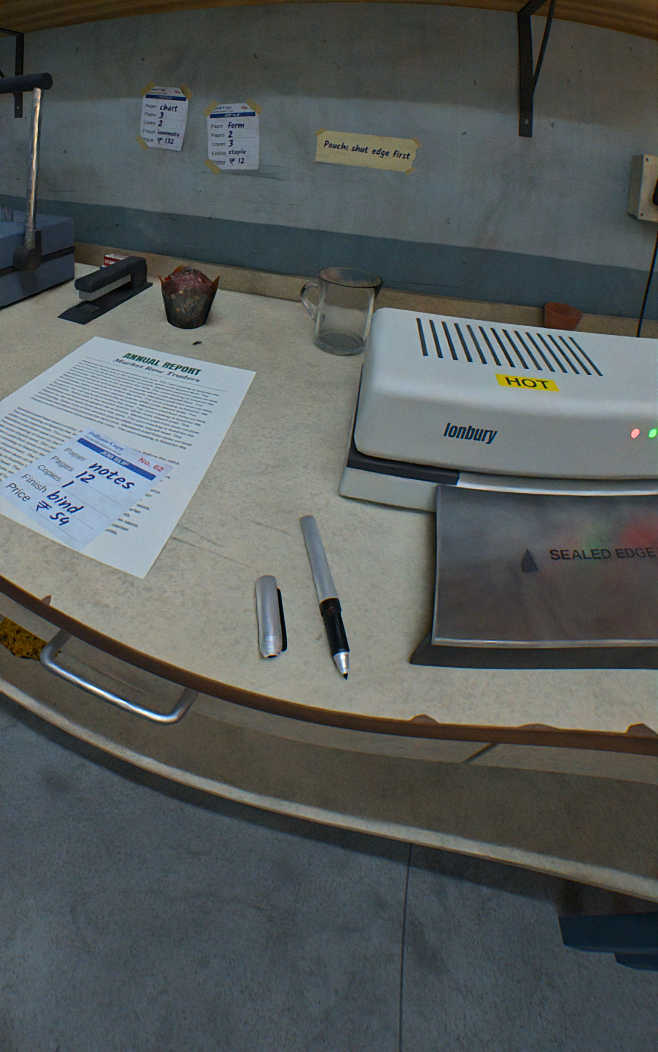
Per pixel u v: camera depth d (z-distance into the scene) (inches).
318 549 8.89
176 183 31.58
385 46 23.29
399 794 6.76
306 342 21.89
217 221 30.49
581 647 3.17
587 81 17.02
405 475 9.92
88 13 30.45
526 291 20.81
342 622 6.63
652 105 14.52
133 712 6.87
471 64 20.86
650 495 5.53
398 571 8.00
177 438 14.47
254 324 24.34
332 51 24.95
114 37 32.18
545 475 7.81
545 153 19.30
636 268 16.38
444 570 6.57
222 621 7.44
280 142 27.54
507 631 4.34
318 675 5.64
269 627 6.80
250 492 11.74
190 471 12.76
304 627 6.98
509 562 6.06
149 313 25.92
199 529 10.39
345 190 25.95
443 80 21.91
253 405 16.46
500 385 8.97
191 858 9.14
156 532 10.28
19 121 37.93
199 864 8.64
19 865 8.13
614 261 17.33
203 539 10.02
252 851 9.15
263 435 14.52
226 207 30.02
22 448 13.61
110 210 34.64
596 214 17.84
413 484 9.81
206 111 29.63
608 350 9.37
